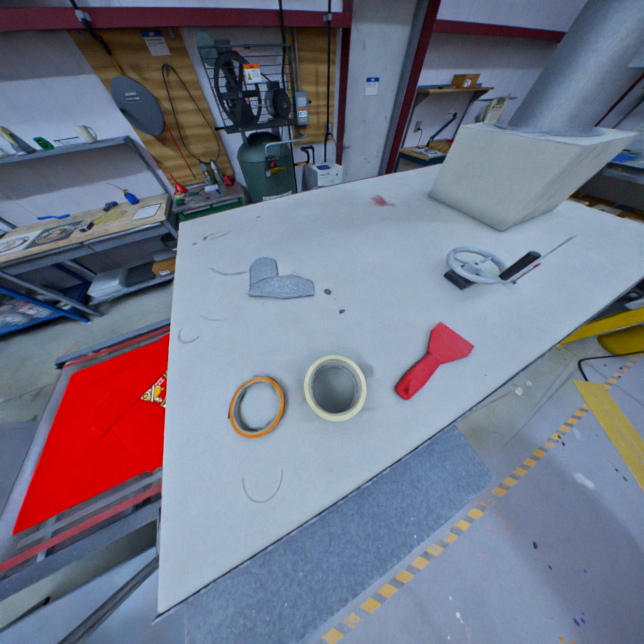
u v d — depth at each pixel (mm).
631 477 991
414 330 315
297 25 1203
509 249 444
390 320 330
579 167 386
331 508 186
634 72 303
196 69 1264
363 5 1364
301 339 314
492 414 1232
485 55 1946
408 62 1728
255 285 374
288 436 230
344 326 326
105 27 936
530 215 499
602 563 817
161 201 1618
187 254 488
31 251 1237
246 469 211
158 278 1992
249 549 172
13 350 1722
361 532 182
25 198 1377
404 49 1673
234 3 1120
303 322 335
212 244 512
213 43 1046
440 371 270
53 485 508
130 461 541
